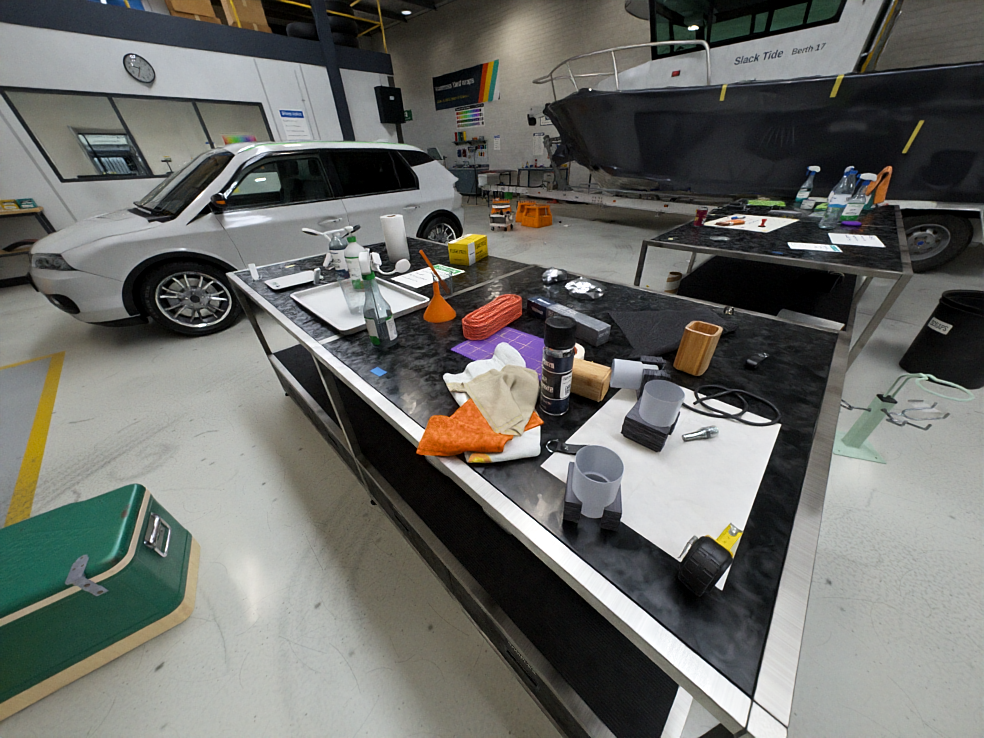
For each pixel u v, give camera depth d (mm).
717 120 4225
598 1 7703
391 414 737
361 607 1133
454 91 11512
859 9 3308
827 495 1433
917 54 5208
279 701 945
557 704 758
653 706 688
